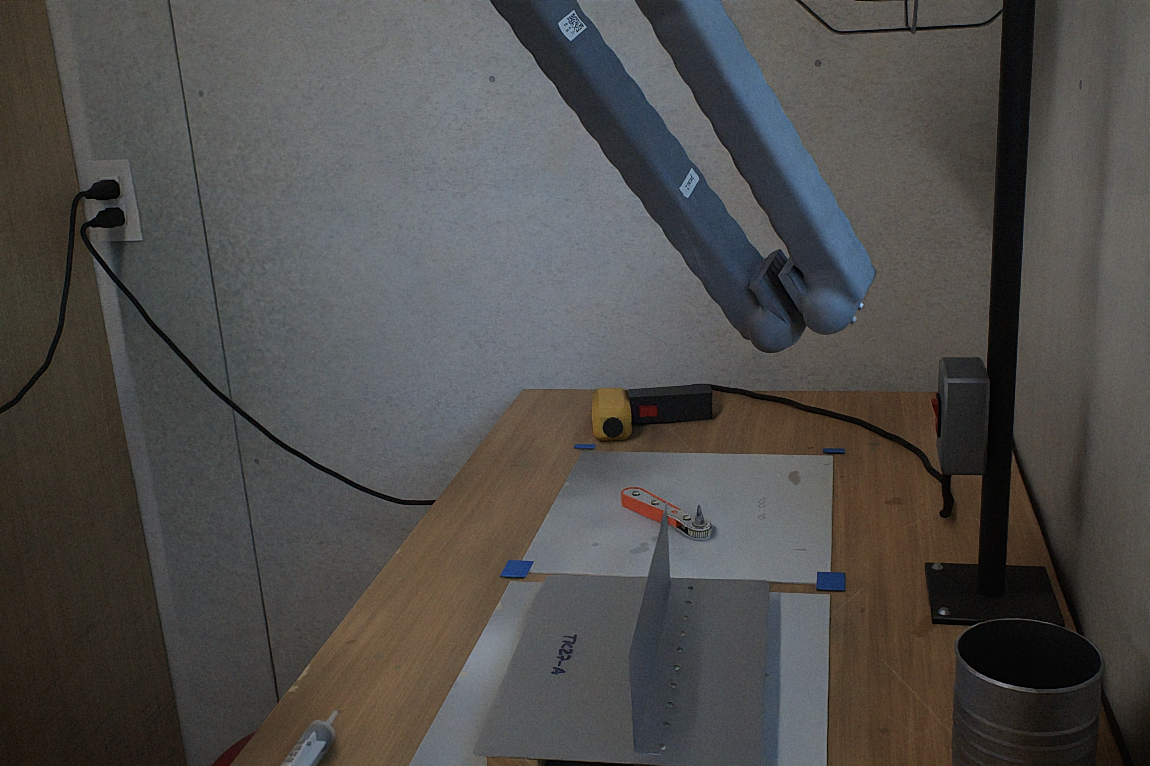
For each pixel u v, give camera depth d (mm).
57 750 1664
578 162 1552
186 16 1597
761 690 857
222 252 1694
